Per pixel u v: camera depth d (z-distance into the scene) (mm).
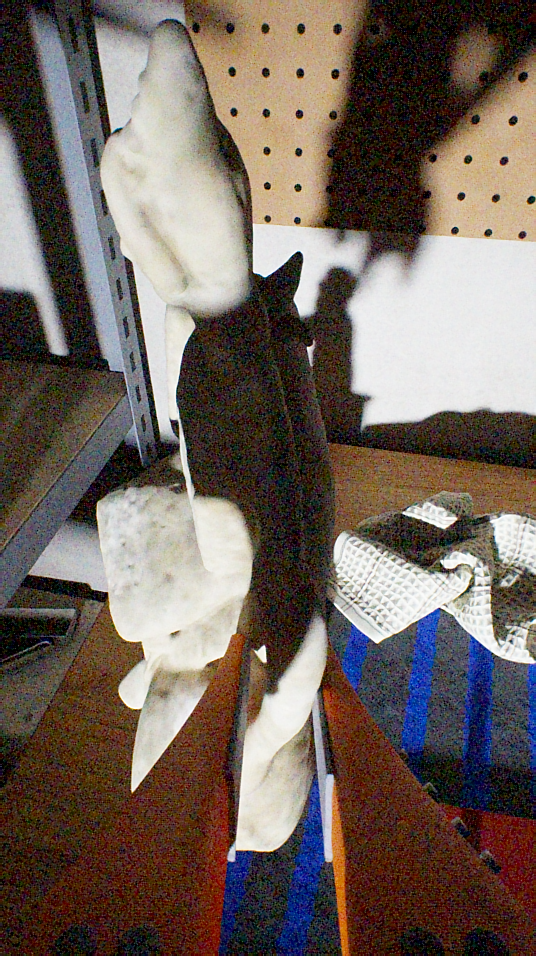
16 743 760
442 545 482
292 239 533
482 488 579
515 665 427
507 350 553
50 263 604
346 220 489
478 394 587
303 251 538
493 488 579
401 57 414
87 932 65
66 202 559
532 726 392
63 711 408
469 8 390
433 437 630
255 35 425
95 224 505
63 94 480
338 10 406
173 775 92
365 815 83
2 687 819
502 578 460
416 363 581
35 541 484
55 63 467
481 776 369
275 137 463
